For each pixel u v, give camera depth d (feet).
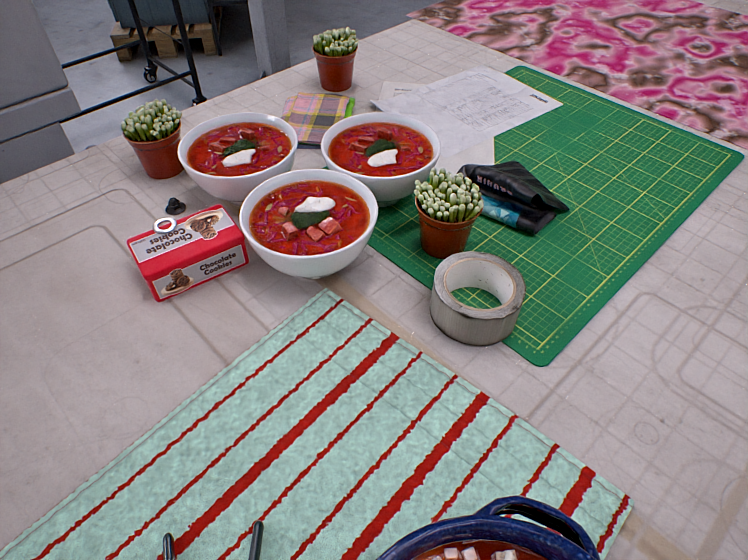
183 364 1.838
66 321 1.967
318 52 3.020
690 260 2.195
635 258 2.189
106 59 9.391
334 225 1.951
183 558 1.404
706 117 2.983
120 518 1.474
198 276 2.058
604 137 2.823
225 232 2.070
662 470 1.580
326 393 1.752
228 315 1.989
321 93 3.074
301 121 2.859
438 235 2.066
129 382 1.787
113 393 1.758
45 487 1.541
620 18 3.978
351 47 2.965
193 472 1.566
